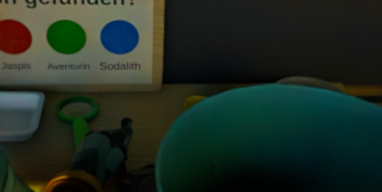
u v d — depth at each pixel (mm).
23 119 901
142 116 933
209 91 1014
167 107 961
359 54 1076
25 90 969
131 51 945
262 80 1088
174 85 1025
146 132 895
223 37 1020
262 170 655
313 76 1096
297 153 643
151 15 909
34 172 797
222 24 1003
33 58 932
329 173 640
